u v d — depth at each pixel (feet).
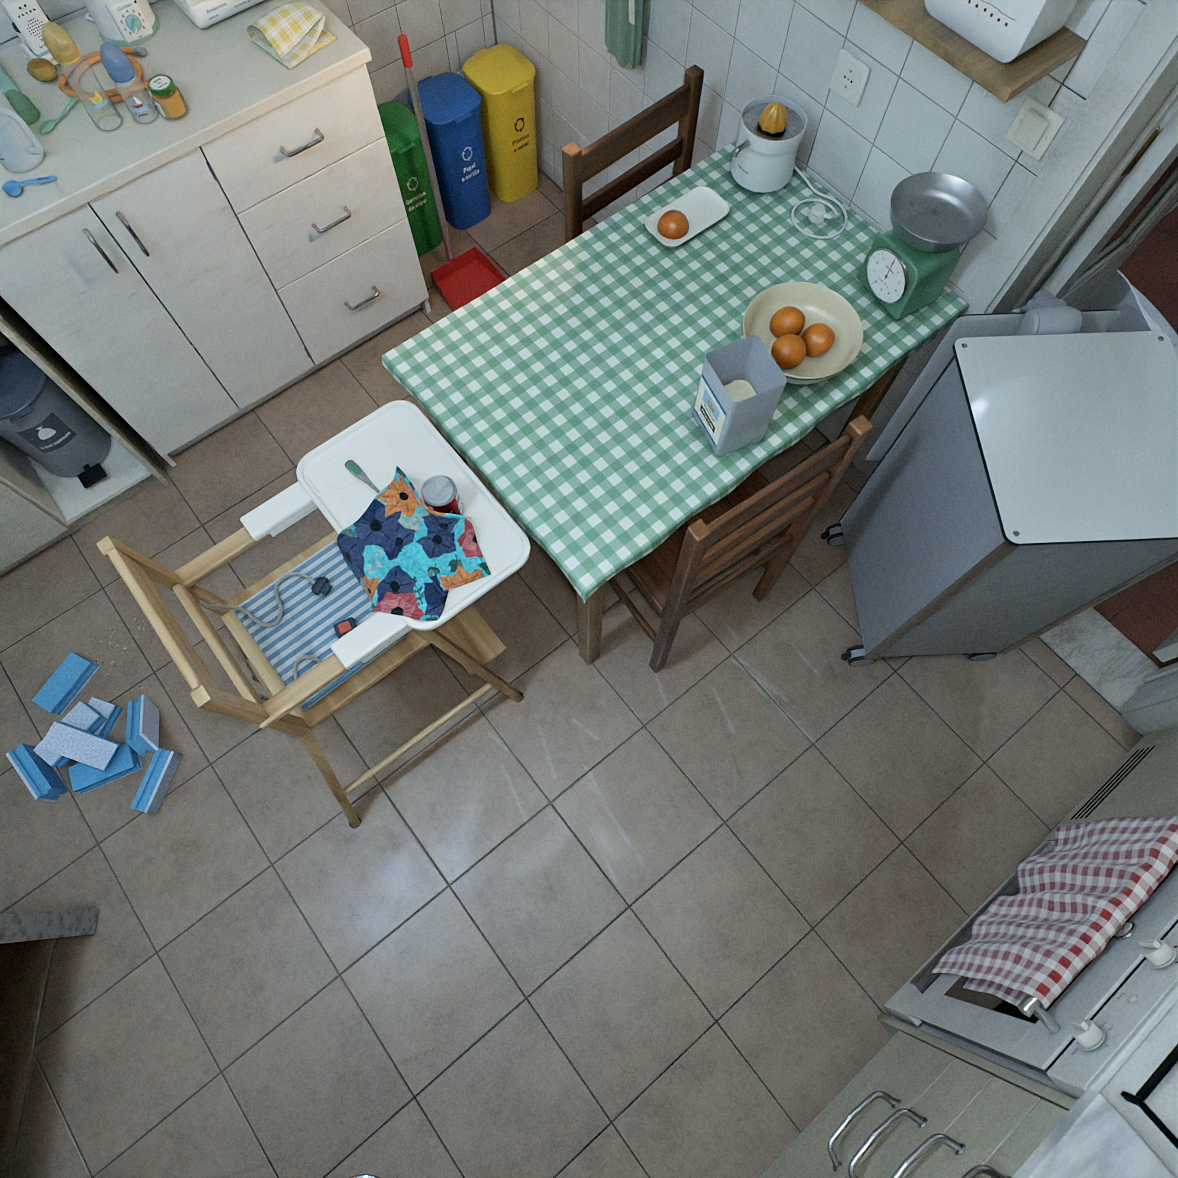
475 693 6.338
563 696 6.991
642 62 6.847
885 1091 4.987
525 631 7.219
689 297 5.574
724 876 6.429
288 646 5.172
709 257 5.713
